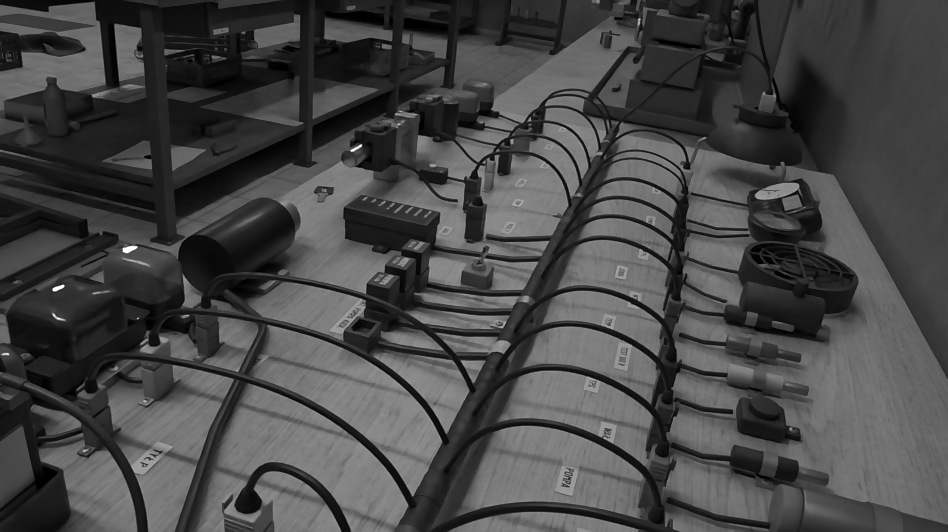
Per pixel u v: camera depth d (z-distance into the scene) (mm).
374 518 435
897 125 1041
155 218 2819
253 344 569
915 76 1008
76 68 4813
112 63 3668
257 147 3100
